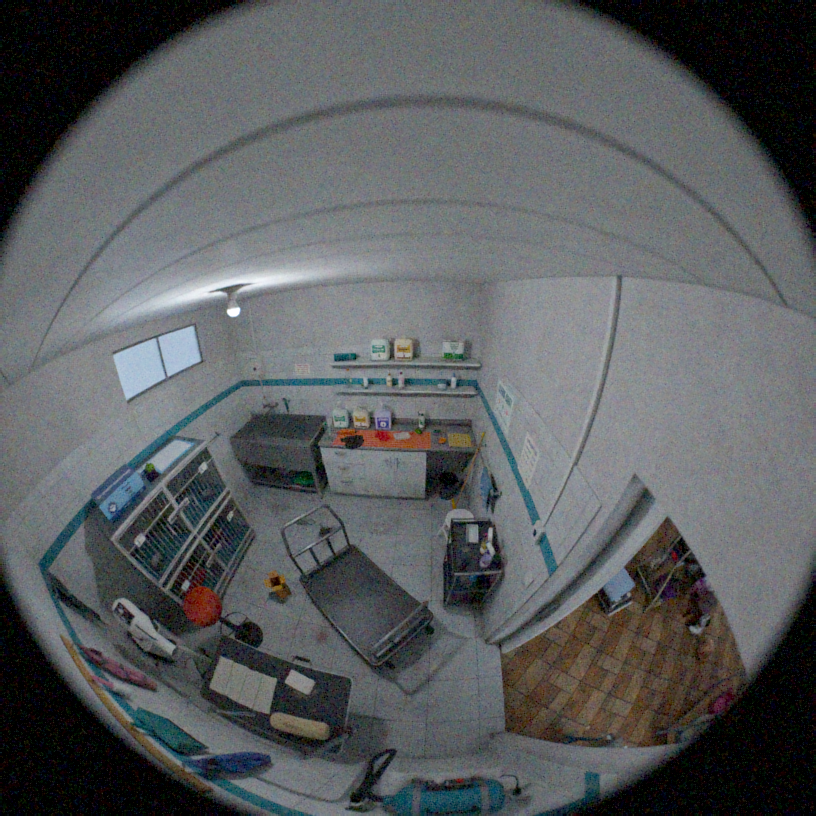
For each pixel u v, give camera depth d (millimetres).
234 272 576
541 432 1145
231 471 2793
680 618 847
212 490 1924
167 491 1263
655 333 418
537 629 967
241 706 479
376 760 376
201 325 2175
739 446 173
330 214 273
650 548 1825
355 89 53
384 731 719
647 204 108
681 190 58
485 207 250
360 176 169
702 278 199
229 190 133
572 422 874
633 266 348
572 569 737
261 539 2383
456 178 175
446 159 139
